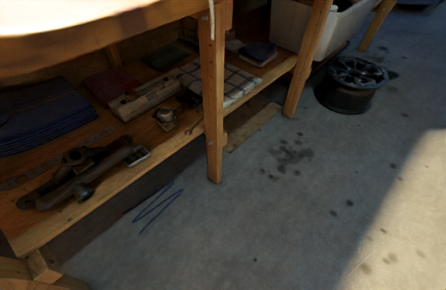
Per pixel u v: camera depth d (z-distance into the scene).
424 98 1.638
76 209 0.697
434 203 1.128
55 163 0.802
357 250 0.979
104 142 0.869
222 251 0.968
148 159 0.821
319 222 1.054
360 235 1.019
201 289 0.879
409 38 2.192
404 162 1.281
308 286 0.891
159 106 1.007
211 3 0.438
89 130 0.908
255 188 1.162
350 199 1.131
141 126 0.927
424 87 1.718
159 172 1.217
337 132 1.423
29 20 0.306
